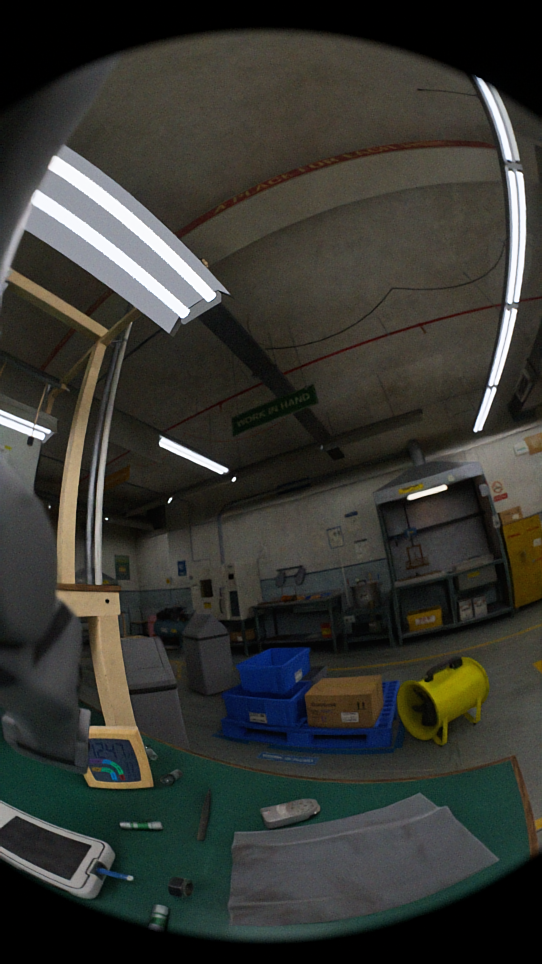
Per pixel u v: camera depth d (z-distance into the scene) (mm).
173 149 817
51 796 136
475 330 2553
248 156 964
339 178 964
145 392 3201
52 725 106
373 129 671
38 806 100
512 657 1457
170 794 228
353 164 852
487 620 2706
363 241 1671
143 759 260
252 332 2609
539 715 631
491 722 834
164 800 210
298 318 2490
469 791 130
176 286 598
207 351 2769
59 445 3853
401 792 185
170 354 2712
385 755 945
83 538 5406
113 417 2282
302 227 1566
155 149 781
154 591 6028
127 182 973
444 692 983
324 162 928
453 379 3518
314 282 2092
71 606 412
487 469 3496
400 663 2363
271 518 5075
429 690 1020
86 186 253
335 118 630
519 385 2838
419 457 3719
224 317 1889
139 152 767
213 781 274
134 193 1077
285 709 1381
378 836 109
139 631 5386
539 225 936
